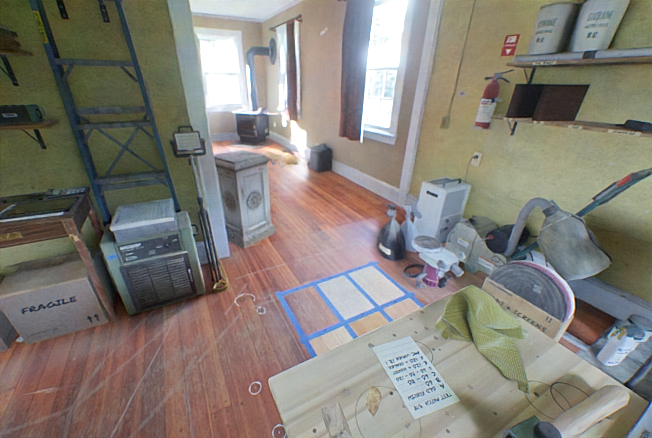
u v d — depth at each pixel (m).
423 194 2.373
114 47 1.455
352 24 3.254
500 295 1.693
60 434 1.131
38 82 1.381
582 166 1.745
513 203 2.155
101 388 1.301
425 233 2.442
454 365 0.563
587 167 1.725
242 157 2.214
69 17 1.338
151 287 1.655
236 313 1.729
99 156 1.621
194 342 1.534
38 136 1.460
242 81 6.252
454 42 2.311
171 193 1.776
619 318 1.719
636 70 1.471
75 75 1.431
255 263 2.203
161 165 1.792
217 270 2.116
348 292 1.913
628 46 1.478
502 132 2.121
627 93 1.515
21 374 1.357
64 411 1.209
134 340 1.541
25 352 1.466
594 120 1.654
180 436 1.130
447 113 2.485
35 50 1.331
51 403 1.238
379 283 2.003
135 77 1.546
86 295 1.531
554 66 1.714
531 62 1.630
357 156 3.851
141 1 1.430
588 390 0.520
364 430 0.456
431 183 2.311
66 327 1.559
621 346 1.369
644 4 1.404
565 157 1.811
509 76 2.003
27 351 1.471
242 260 2.238
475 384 0.528
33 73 1.360
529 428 0.433
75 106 1.465
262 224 2.520
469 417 0.476
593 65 1.579
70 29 1.356
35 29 1.304
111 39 1.437
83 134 1.512
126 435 1.131
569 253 1.452
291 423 0.464
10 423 1.165
